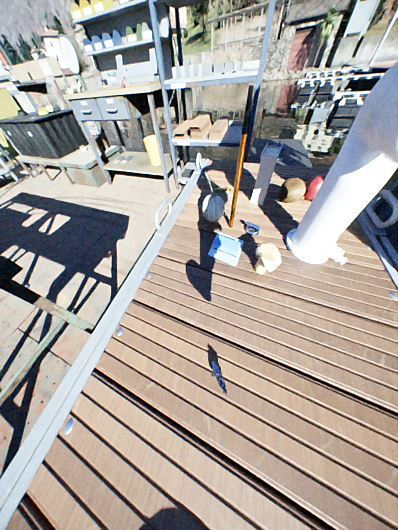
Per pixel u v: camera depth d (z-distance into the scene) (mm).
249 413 229
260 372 256
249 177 683
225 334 297
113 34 1446
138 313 338
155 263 424
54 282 1200
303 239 373
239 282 364
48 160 2160
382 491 179
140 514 185
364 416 216
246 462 200
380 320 291
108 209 1801
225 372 260
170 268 410
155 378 264
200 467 201
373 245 397
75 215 1782
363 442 202
